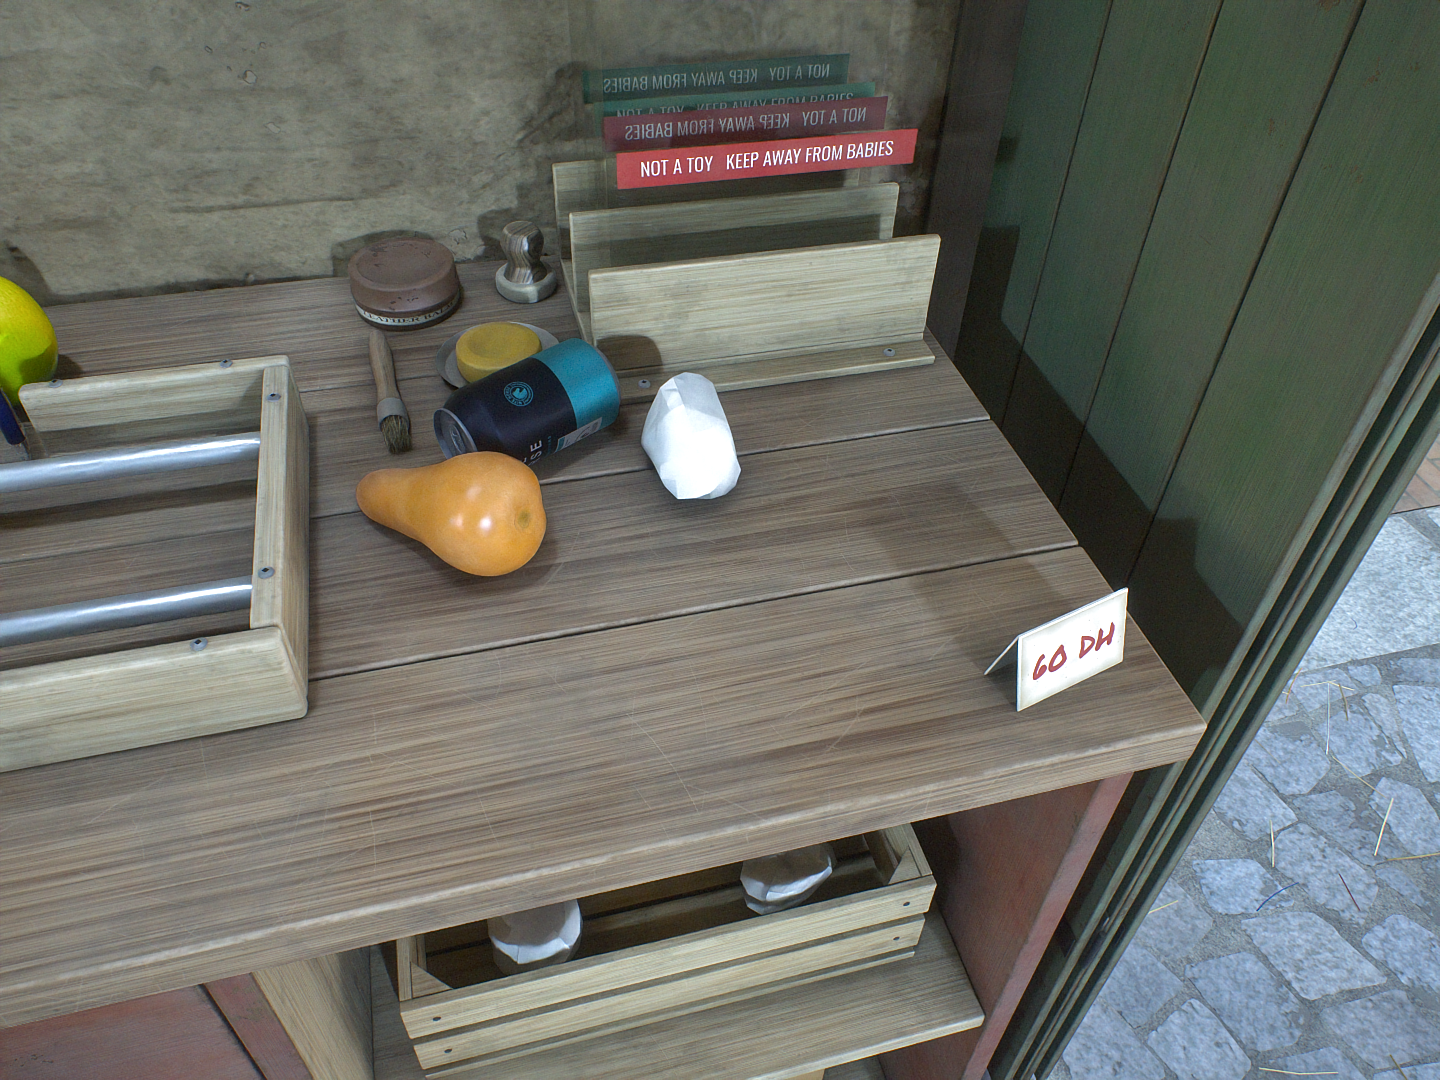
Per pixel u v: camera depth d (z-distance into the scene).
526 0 0.735
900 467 0.684
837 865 0.880
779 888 0.821
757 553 0.625
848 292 0.732
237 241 0.795
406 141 0.777
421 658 0.563
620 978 0.731
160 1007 0.498
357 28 0.721
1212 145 0.626
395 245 0.791
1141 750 0.547
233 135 0.744
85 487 0.644
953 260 0.963
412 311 0.760
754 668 0.564
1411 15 0.487
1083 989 1.040
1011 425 0.916
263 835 0.486
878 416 0.721
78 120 0.719
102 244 0.774
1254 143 0.593
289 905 0.463
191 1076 0.548
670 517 0.644
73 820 0.488
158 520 0.626
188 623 0.572
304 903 0.464
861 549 0.630
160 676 0.487
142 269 0.793
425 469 0.590
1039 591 0.611
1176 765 0.755
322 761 0.515
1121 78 0.700
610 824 0.496
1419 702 1.592
